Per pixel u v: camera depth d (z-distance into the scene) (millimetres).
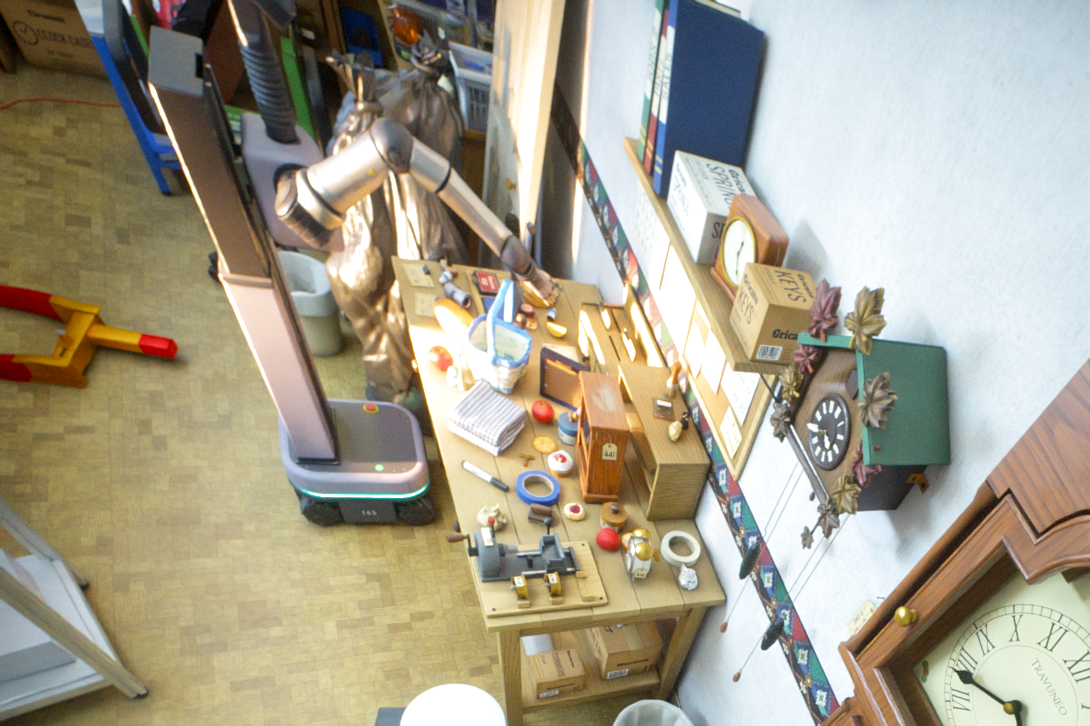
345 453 2010
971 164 767
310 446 1903
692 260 1114
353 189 1324
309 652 1927
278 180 1348
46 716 1615
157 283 2322
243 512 2050
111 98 2646
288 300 1663
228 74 2051
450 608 2164
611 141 1738
